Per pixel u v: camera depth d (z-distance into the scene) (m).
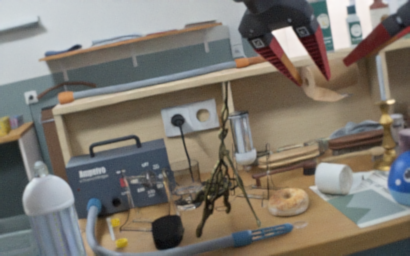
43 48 3.646
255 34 0.970
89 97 1.531
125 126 1.501
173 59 3.771
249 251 0.977
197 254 1.007
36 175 0.939
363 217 1.021
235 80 1.571
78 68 3.701
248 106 1.590
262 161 1.408
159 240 1.031
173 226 1.075
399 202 1.030
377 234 0.966
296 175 1.367
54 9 3.608
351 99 1.625
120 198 1.309
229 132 1.530
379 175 1.237
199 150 1.539
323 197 1.173
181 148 1.531
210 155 1.545
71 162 1.338
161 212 1.282
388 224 0.967
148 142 1.404
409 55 1.623
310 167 1.334
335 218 1.046
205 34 3.761
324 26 1.499
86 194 1.308
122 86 1.485
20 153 3.755
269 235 1.004
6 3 3.557
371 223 0.985
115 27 3.682
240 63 1.511
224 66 1.511
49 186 0.927
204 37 3.764
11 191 3.796
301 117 1.615
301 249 0.951
